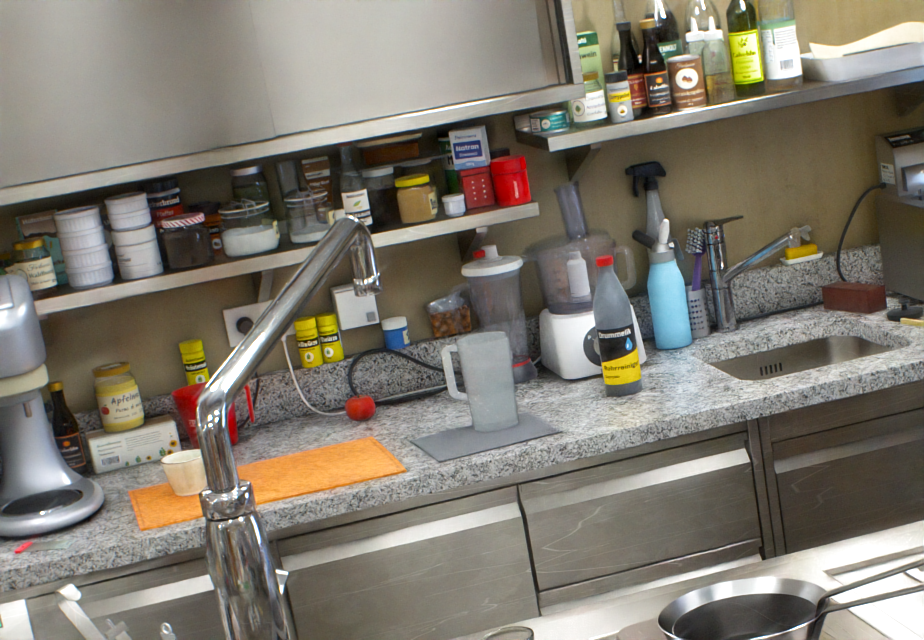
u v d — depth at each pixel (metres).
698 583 3.094
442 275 4.614
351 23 4.055
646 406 4.170
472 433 4.160
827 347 4.701
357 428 4.362
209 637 3.915
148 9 3.904
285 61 4.034
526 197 4.363
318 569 3.948
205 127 3.990
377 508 3.958
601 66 4.496
